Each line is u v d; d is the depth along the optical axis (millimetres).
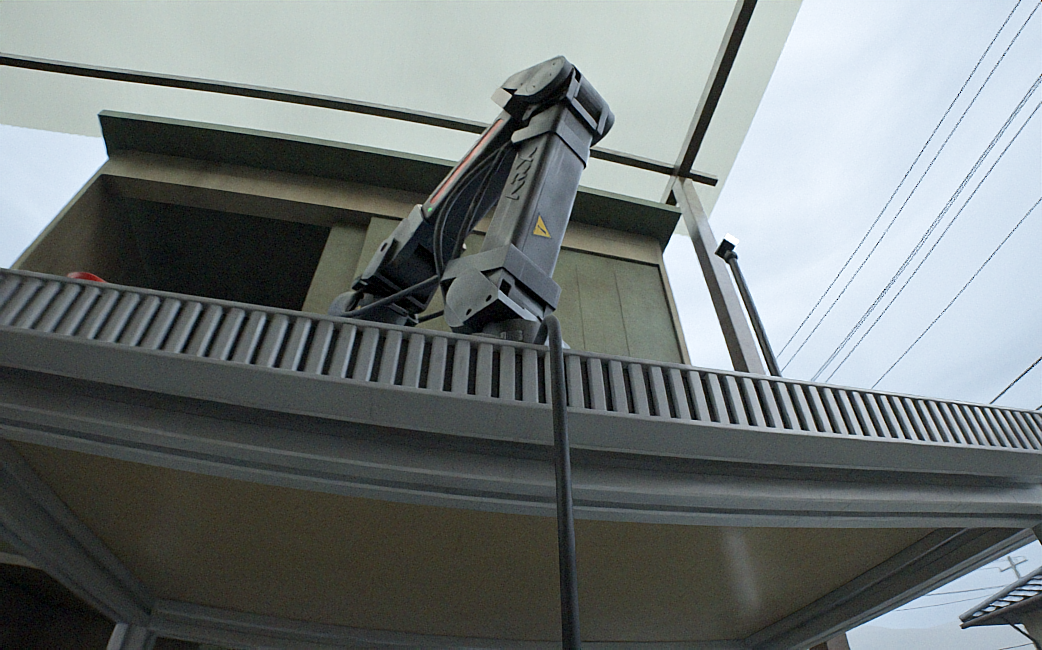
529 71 592
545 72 556
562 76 535
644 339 1374
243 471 302
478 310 396
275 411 304
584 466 319
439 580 547
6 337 251
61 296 271
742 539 481
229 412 304
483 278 416
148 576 594
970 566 474
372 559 508
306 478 307
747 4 1444
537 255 463
